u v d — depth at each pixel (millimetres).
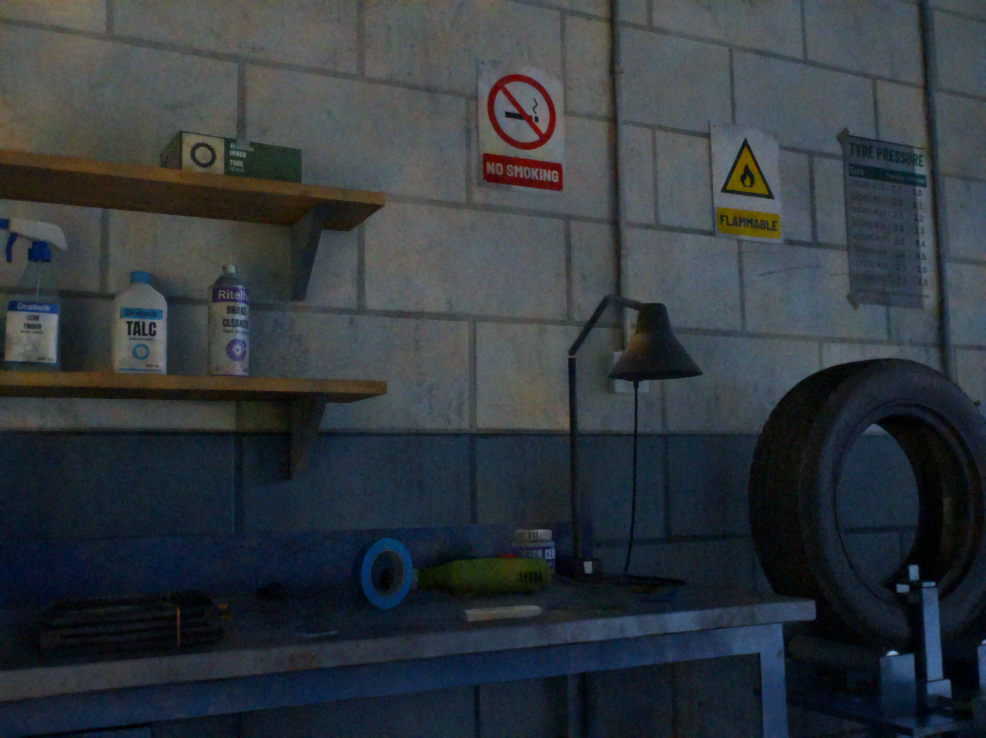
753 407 2316
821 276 2449
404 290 1970
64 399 1683
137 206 1726
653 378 1580
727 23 2400
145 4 1808
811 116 2488
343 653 1190
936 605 1880
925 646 1858
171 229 1787
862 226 2519
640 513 2154
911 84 2658
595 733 1973
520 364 2063
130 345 1613
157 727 1140
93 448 1695
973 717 1752
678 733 2138
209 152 1650
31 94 1709
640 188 2241
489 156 2076
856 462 2435
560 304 2121
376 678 1246
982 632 2307
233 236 1834
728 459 2269
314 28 1945
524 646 1293
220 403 1794
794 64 2482
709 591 1641
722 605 1457
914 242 2594
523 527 2001
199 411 1776
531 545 1835
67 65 1739
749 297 2344
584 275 2153
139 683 1090
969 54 2767
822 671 2107
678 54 2326
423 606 1513
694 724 2158
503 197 2087
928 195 2635
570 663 1364
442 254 2013
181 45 1829
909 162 2616
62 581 1631
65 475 1672
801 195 2448
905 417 1973
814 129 2488
